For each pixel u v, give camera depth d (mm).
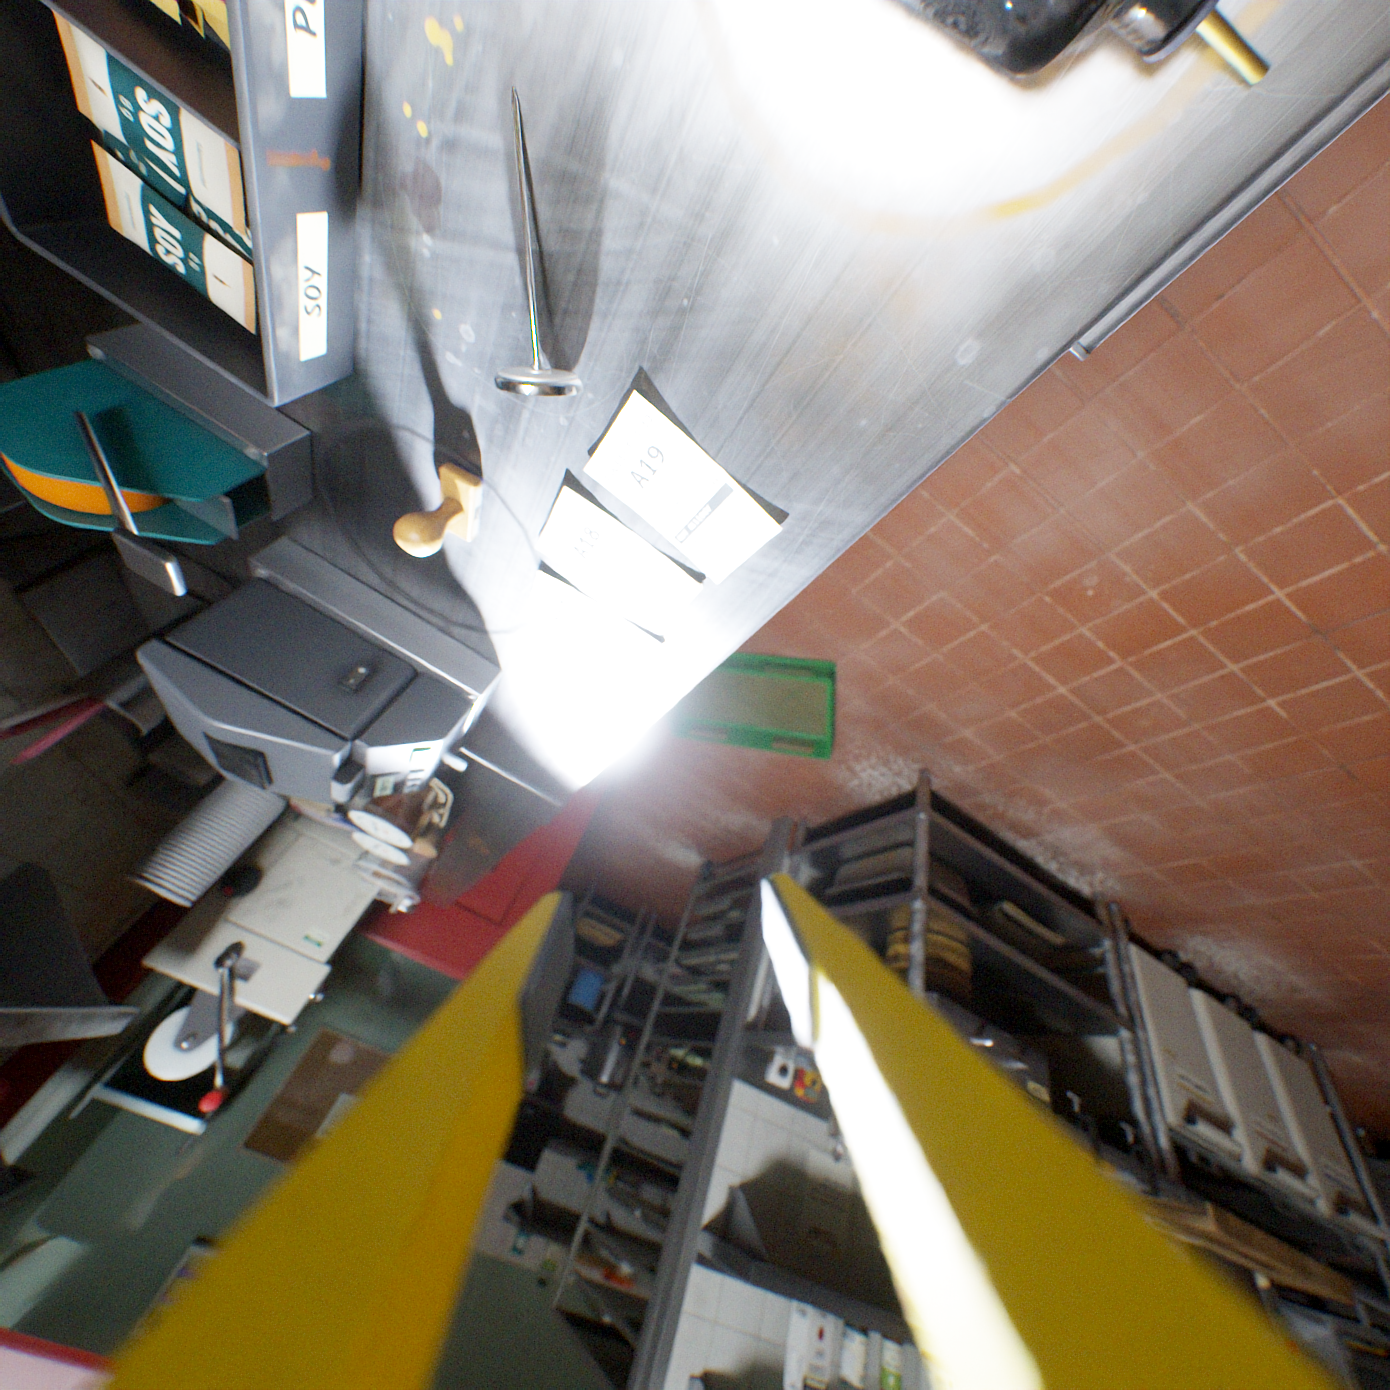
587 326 317
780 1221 1631
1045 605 1315
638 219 273
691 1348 1388
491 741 749
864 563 1386
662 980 2576
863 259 257
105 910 1301
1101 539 1167
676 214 267
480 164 277
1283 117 194
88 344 386
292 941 1227
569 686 593
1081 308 247
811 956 81
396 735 531
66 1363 1118
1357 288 805
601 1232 1963
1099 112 205
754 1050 1803
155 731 1013
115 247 336
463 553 491
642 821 2915
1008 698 1557
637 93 240
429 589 545
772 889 104
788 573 399
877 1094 56
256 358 350
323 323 334
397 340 361
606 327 314
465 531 446
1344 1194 1984
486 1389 2890
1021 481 1133
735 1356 1426
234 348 345
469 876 1319
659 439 352
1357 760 1358
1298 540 1058
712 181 254
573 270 298
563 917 99
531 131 261
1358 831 1516
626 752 2440
